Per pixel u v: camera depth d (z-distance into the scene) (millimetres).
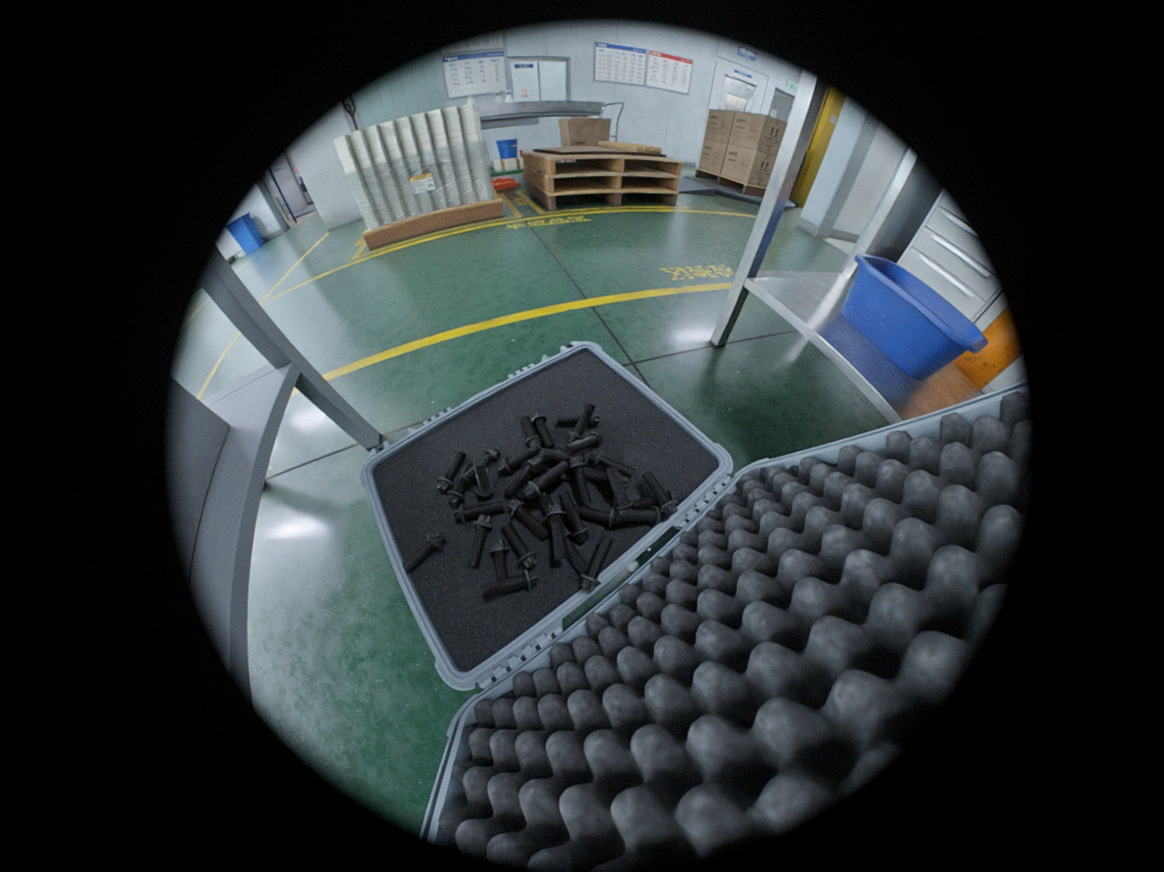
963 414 134
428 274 1104
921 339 386
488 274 1076
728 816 56
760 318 954
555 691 211
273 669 310
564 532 330
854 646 92
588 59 2361
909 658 63
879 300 441
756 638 140
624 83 2784
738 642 150
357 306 977
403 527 356
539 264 1126
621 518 342
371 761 266
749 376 766
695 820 57
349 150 900
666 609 208
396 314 918
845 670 86
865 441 220
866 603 114
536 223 1492
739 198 2393
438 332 843
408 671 364
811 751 68
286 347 331
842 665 89
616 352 794
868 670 85
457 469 397
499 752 147
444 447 430
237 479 225
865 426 687
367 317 919
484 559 341
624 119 3335
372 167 1042
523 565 340
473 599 313
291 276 1336
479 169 1328
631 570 481
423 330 852
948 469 120
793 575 161
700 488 399
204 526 187
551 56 2219
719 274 1149
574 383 512
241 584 176
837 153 1330
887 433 199
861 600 117
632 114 3280
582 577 311
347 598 415
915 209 889
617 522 357
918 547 102
